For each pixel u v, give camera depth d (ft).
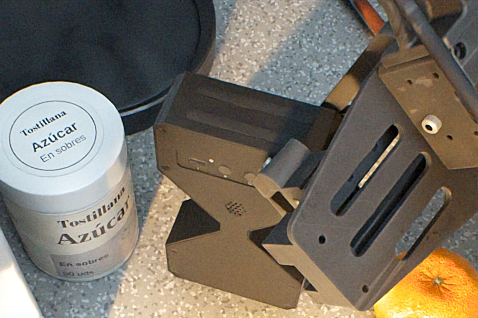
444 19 0.731
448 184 0.871
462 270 1.423
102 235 1.437
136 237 1.588
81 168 1.295
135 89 1.723
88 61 1.755
